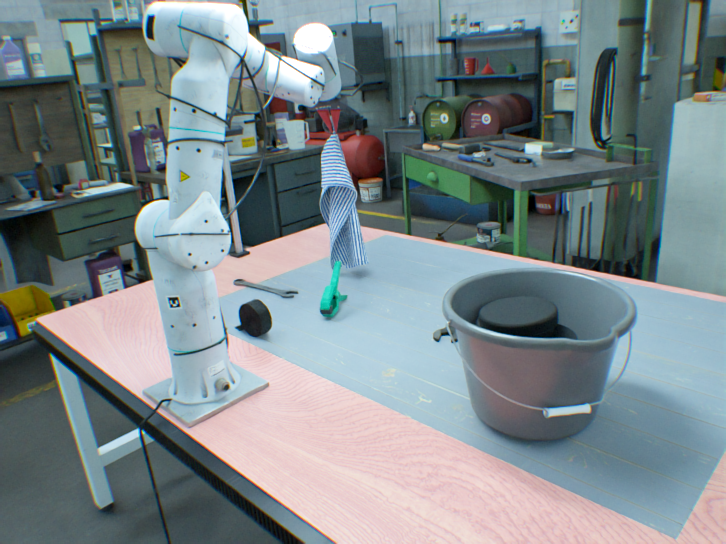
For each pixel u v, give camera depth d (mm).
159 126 3843
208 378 1248
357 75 6100
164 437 1186
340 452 1079
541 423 1020
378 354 1426
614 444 1038
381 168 6588
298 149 4100
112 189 3255
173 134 1070
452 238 4804
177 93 1054
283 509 953
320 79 1442
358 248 1897
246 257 2239
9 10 7225
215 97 1065
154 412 1222
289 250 2283
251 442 1127
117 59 3557
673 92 3810
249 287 1927
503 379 1003
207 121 1065
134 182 3499
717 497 897
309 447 1099
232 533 1911
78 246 3109
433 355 1401
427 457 1047
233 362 1416
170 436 1169
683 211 2688
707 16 4073
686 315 1499
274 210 3975
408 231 3231
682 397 1157
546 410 989
